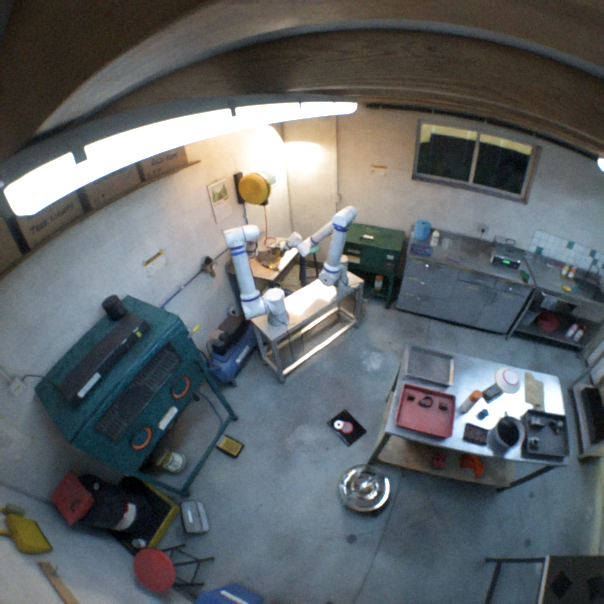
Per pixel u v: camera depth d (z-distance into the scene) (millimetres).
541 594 422
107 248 1380
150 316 1386
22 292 899
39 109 124
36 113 129
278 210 3308
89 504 968
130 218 1483
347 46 432
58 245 1063
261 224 3023
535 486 1407
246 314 2042
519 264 2275
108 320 1378
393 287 3617
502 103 377
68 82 97
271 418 2297
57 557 537
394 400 1468
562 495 1226
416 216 2918
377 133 2482
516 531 1165
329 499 1710
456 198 2563
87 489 1047
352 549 1381
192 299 2252
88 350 1192
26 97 119
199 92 631
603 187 1526
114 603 508
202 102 379
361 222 3287
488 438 1184
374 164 2730
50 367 1103
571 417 1776
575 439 1580
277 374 2548
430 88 432
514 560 797
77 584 465
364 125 2478
